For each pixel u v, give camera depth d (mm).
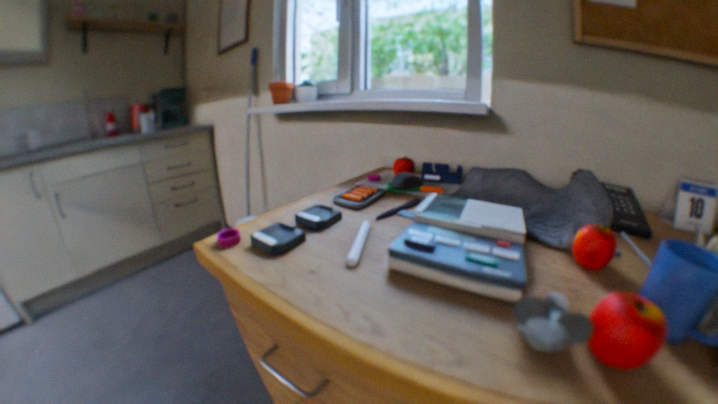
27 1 451
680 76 333
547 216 446
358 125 927
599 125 510
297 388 249
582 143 551
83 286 856
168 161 1295
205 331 890
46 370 411
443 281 267
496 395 135
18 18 444
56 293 708
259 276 281
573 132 558
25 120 691
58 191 710
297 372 315
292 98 1071
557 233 358
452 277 260
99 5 896
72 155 760
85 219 852
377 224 439
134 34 1195
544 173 633
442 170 694
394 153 881
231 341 868
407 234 327
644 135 438
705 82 293
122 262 1096
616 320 125
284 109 889
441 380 156
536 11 512
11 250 500
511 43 582
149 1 1195
